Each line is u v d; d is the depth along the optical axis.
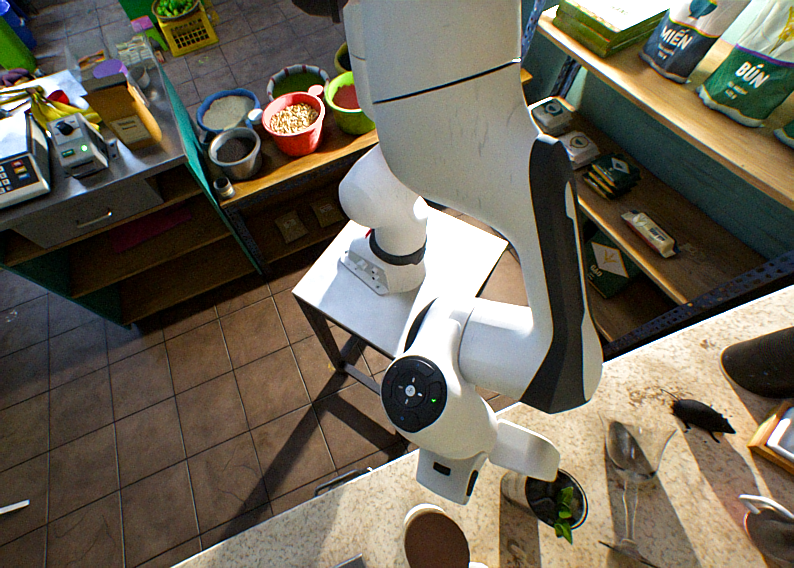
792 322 0.683
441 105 0.236
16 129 1.154
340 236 0.953
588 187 1.287
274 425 1.558
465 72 0.226
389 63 0.239
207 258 1.861
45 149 1.187
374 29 0.238
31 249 1.252
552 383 0.307
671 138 1.195
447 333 0.359
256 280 1.893
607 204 1.248
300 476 1.457
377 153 0.538
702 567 0.554
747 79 0.837
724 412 0.633
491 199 0.259
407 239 0.687
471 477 0.404
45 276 1.390
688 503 0.586
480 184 0.256
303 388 1.612
